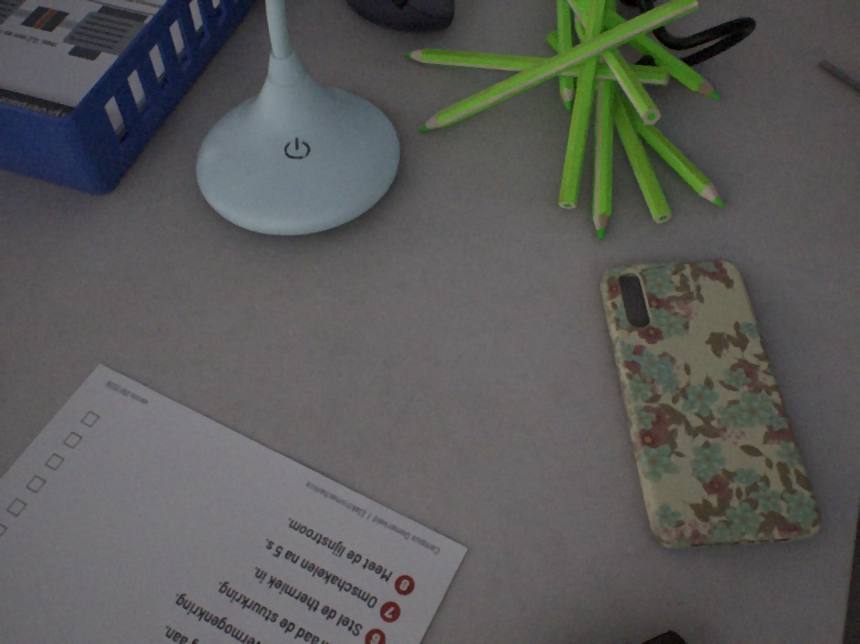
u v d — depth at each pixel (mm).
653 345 414
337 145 467
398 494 384
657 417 392
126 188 496
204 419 407
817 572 360
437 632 349
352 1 571
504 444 397
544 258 459
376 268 458
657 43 507
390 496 384
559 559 365
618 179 491
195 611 356
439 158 504
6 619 356
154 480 390
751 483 372
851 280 446
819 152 499
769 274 449
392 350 428
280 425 405
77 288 455
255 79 548
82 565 368
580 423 402
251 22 582
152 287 454
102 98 457
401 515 378
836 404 405
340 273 457
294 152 461
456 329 434
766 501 367
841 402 405
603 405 407
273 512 380
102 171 477
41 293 454
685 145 505
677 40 502
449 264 458
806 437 395
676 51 554
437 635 349
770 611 351
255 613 355
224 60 559
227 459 395
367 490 386
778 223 469
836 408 404
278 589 360
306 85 463
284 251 466
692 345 413
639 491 382
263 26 579
